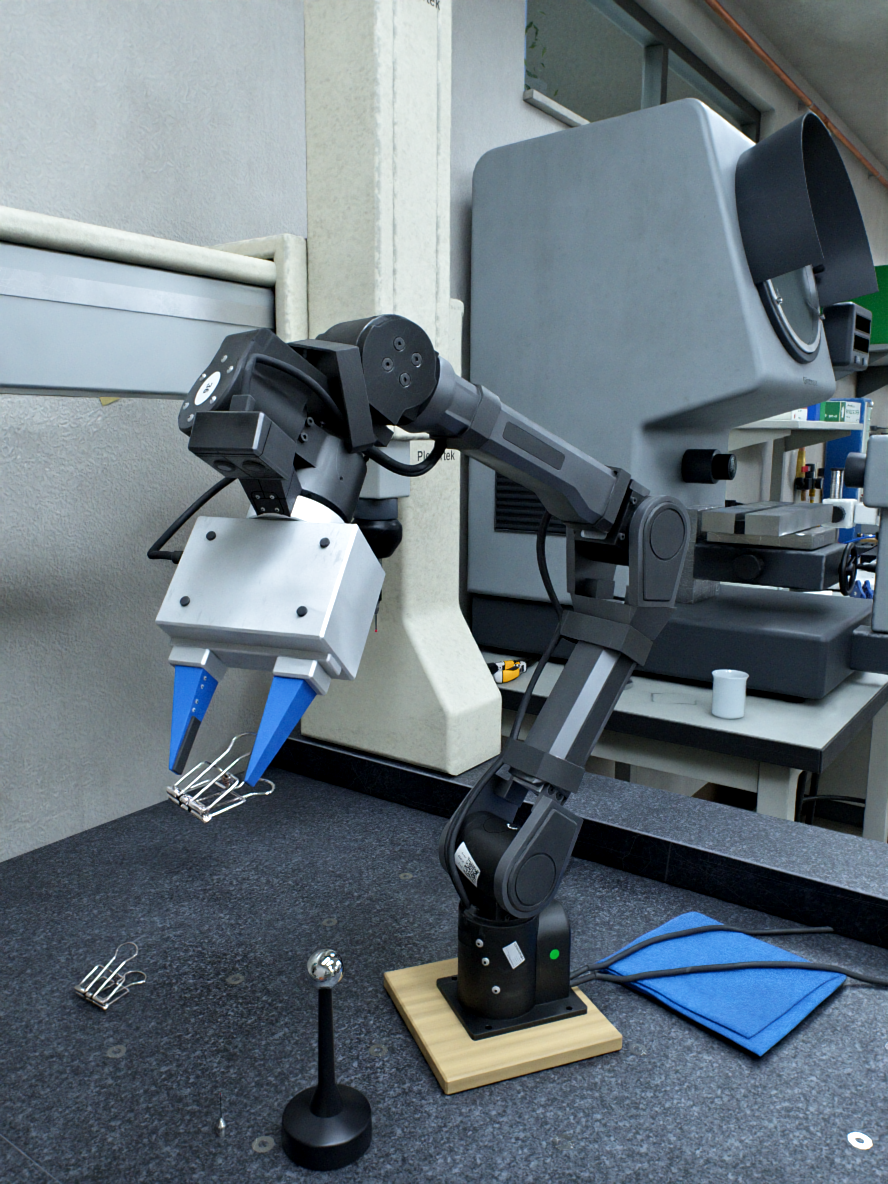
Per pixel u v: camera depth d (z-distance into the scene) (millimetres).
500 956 721
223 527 559
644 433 1598
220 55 1284
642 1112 658
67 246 750
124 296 802
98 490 1200
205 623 526
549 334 1652
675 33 2523
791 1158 617
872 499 1541
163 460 1277
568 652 1736
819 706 1506
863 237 1725
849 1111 660
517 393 1705
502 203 1673
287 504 541
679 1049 725
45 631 1161
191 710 525
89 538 1197
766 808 1390
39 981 809
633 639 752
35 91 1080
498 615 1817
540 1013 739
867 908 873
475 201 1704
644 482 1620
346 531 534
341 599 521
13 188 1071
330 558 527
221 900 951
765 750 1349
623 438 1596
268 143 1369
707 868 962
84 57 1125
